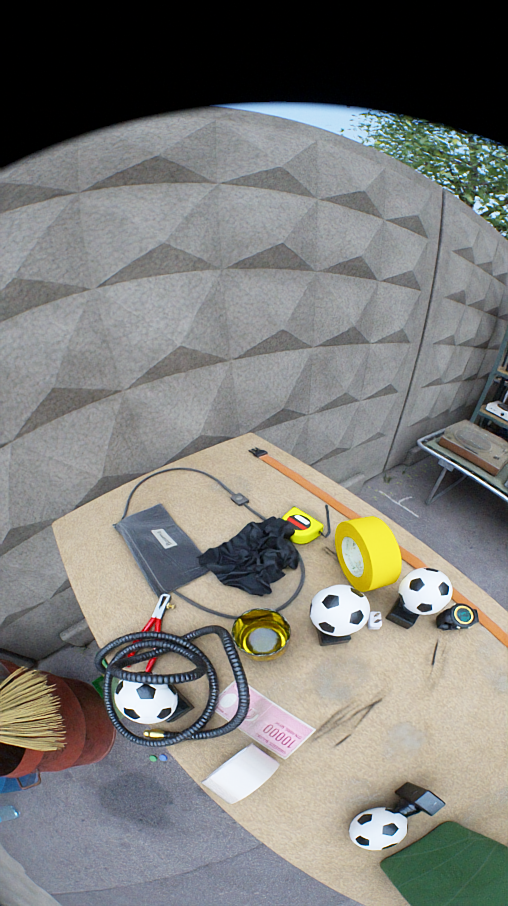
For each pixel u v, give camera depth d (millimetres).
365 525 429
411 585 385
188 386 644
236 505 634
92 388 488
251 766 269
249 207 236
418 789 258
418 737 345
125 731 339
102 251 225
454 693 383
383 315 739
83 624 1055
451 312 855
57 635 1021
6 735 451
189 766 325
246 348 634
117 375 511
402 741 344
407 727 357
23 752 654
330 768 325
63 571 802
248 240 334
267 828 261
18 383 361
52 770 586
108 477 689
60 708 678
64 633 1023
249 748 298
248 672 422
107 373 489
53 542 725
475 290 765
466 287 716
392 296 669
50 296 257
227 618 477
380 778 308
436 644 438
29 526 624
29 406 417
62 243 158
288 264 443
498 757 299
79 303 311
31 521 618
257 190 189
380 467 1710
